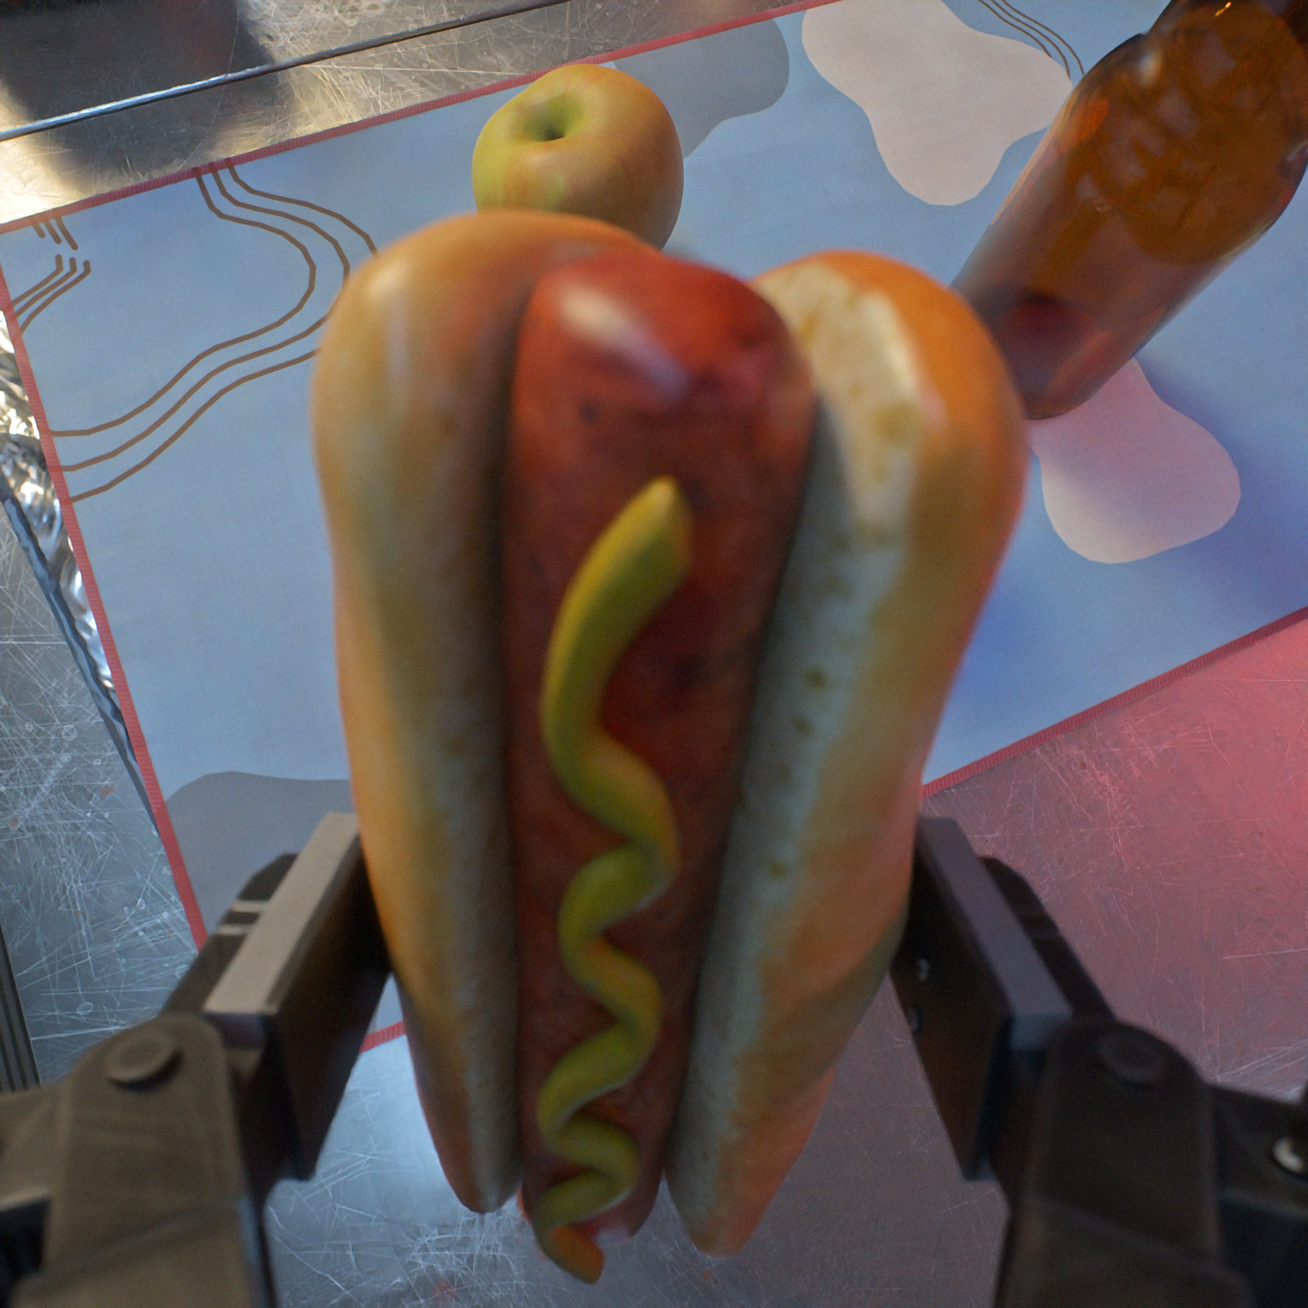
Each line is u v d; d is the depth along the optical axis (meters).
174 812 0.269
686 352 0.051
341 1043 0.095
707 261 0.331
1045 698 0.302
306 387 0.306
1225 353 0.342
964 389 0.053
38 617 0.281
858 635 0.062
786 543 0.064
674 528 0.050
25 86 0.327
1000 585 0.310
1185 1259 0.052
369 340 0.055
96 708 0.276
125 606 0.283
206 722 0.277
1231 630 0.314
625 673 0.063
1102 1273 0.051
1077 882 0.290
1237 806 0.300
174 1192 0.060
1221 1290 0.050
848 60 0.360
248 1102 0.076
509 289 0.059
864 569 0.059
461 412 0.058
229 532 0.291
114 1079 0.068
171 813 0.269
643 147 0.263
